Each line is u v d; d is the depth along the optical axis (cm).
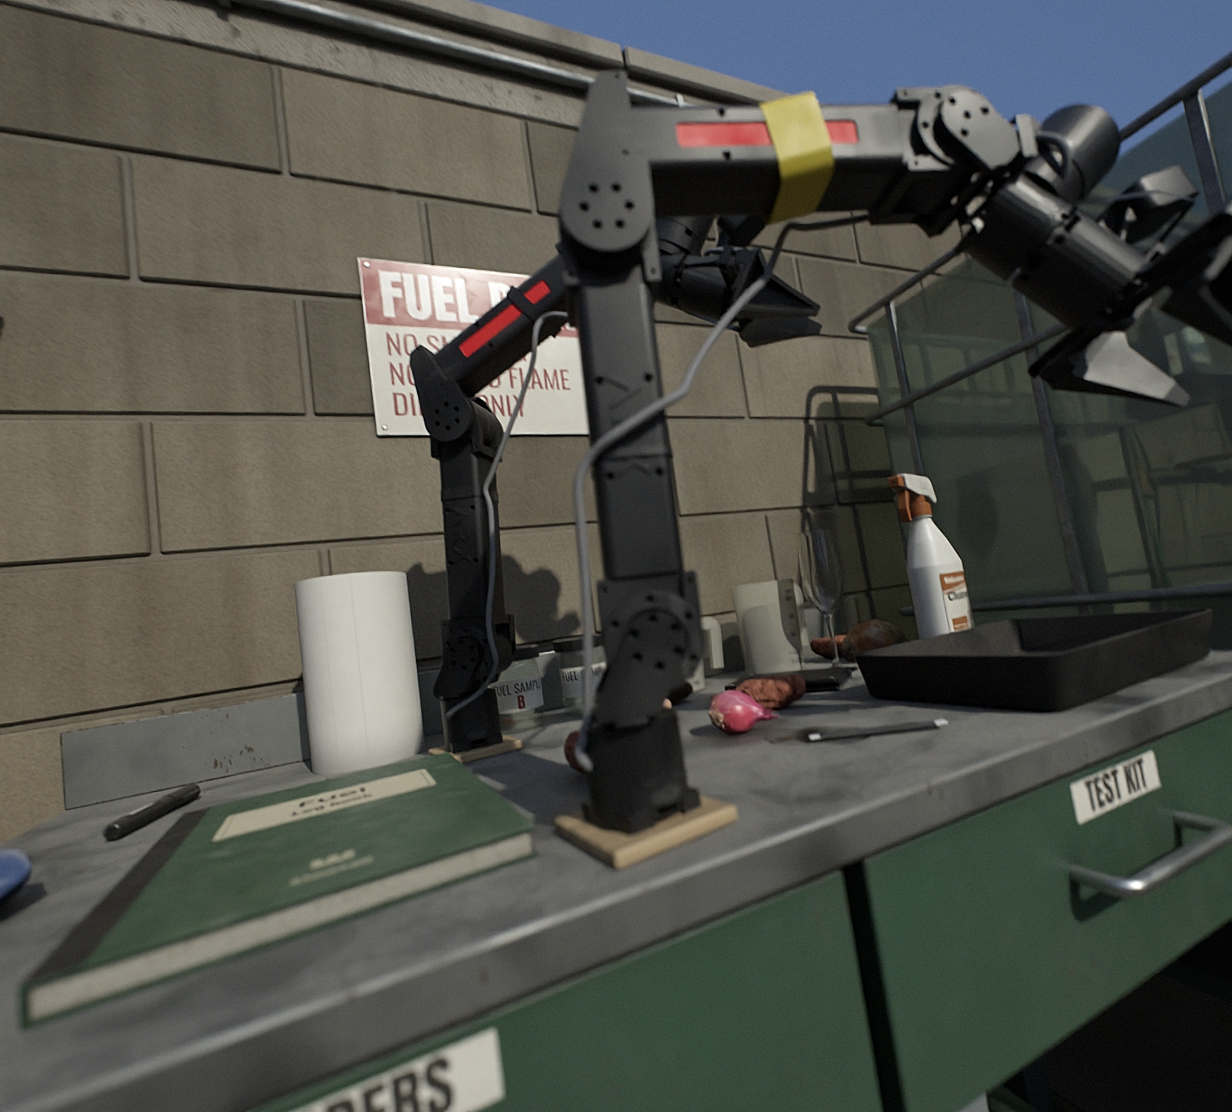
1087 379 45.0
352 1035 23.4
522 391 65.2
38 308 79.2
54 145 82.6
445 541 66.4
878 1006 35.5
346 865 32.3
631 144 36.2
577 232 35.3
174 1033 22.3
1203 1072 113.6
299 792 51.9
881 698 64.5
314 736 68.1
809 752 47.7
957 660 54.8
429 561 95.0
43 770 73.2
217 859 36.6
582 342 36.6
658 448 36.0
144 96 87.5
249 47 94.4
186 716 73.9
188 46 91.0
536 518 103.2
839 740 50.1
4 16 82.0
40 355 78.7
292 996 23.6
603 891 28.8
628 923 28.4
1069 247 40.0
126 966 25.8
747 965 31.4
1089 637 71.6
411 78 104.7
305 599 69.0
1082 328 44.7
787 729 56.7
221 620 82.7
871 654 67.7
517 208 109.9
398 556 93.2
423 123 104.6
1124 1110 108.3
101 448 79.8
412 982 24.4
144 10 89.1
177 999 24.6
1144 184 41.4
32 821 72.2
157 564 80.6
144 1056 21.2
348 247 96.4
